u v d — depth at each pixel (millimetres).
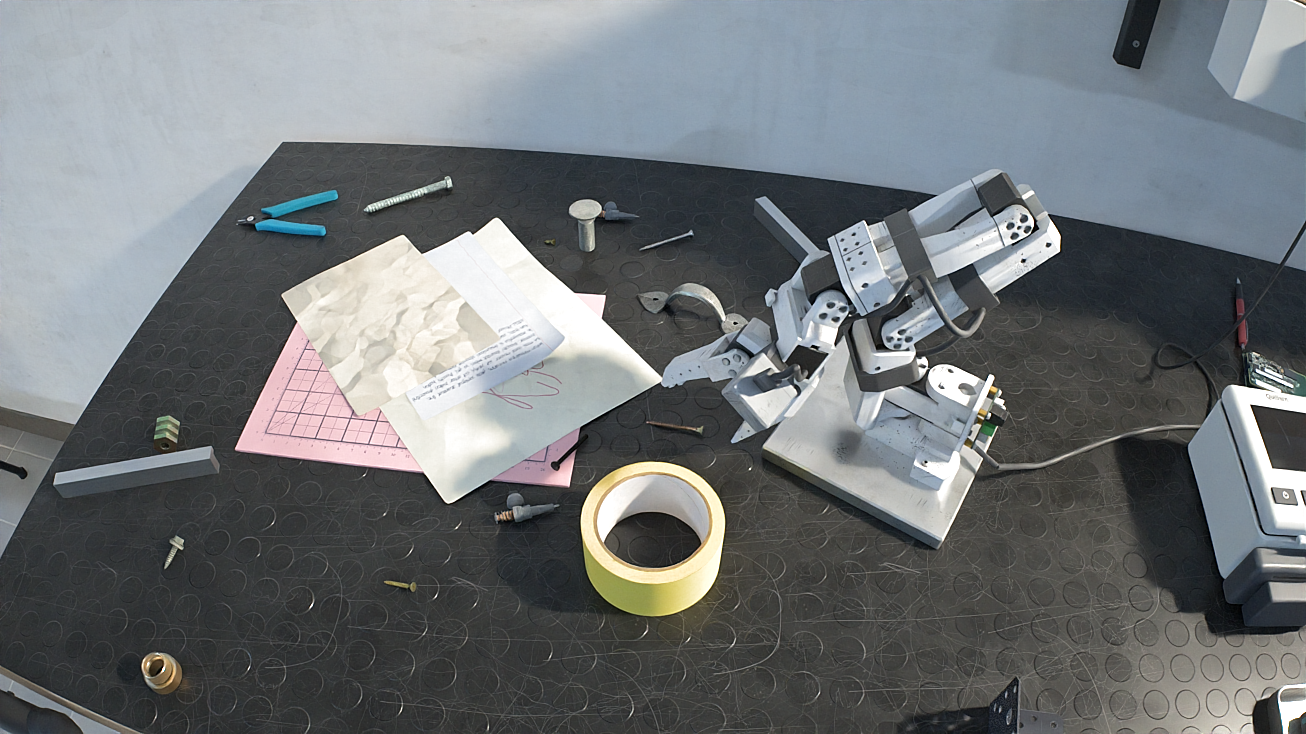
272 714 508
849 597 582
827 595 583
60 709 1308
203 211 1139
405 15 871
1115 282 828
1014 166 896
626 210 886
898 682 536
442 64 916
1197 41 721
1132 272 842
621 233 858
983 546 609
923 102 860
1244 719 491
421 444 667
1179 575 583
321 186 924
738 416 695
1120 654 540
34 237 1236
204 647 537
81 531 596
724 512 632
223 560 588
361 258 831
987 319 781
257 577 581
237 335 756
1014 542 611
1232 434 644
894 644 556
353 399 697
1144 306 803
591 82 911
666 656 552
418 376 715
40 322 1428
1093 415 699
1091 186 891
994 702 509
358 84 948
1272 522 511
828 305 536
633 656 551
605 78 905
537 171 936
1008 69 808
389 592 579
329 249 843
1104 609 567
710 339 756
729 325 763
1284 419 575
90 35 911
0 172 1123
